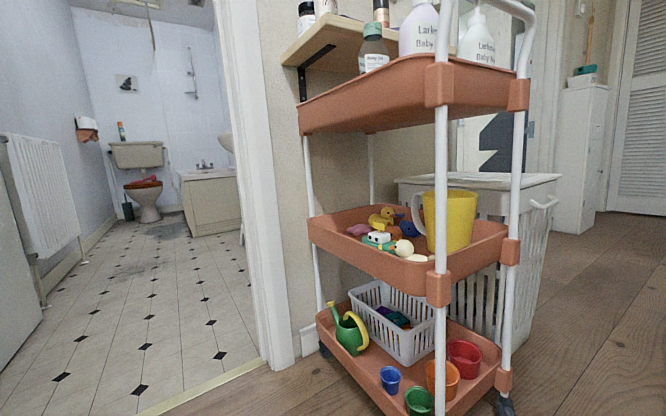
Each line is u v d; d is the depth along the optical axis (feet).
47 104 6.043
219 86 12.090
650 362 2.397
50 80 6.466
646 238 5.229
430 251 1.957
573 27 5.547
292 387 2.385
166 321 3.522
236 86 2.122
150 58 10.775
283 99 2.343
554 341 2.722
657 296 3.355
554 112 5.421
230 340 3.065
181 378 2.568
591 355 2.517
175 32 11.105
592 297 3.425
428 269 1.335
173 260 5.752
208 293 4.199
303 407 2.188
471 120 10.412
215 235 7.491
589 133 5.296
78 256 6.125
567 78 5.493
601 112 5.554
